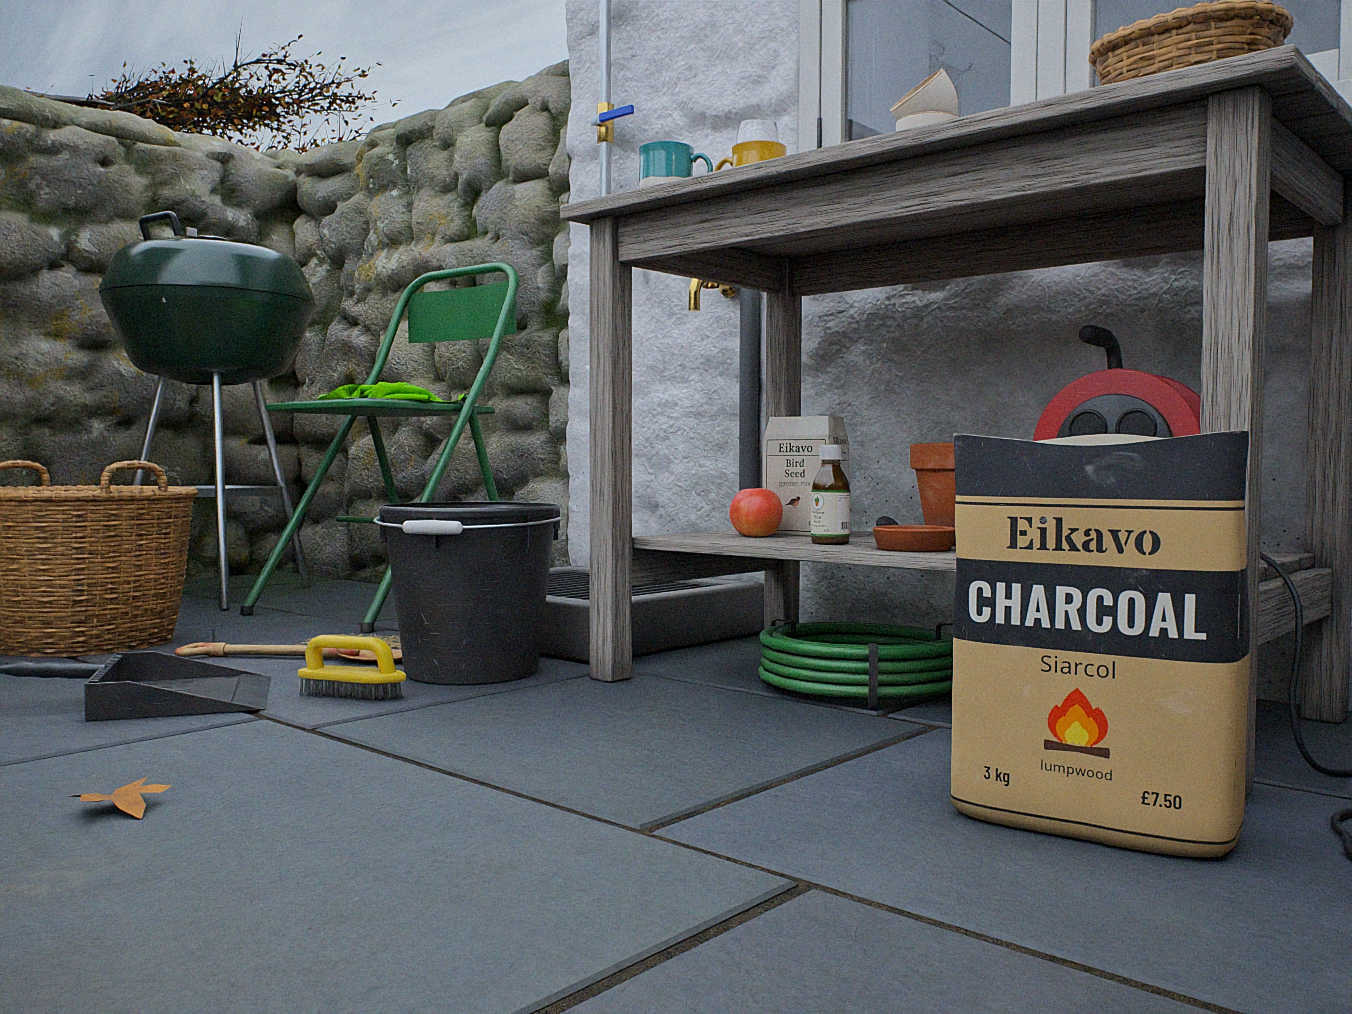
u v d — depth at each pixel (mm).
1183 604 931
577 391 2532
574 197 2520
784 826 1028
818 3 2065
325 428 3238
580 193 2504
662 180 1677
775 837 998
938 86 1448
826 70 2062
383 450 2652
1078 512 974
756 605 2152
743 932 795
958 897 862
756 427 2168
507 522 1649
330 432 3232
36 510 1848
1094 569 970
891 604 2002
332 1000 693
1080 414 1366
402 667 1810
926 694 1524
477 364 2805
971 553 1031
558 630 1884
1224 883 892
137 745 1310
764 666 1640
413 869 914
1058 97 1176
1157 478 940
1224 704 927
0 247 2748
